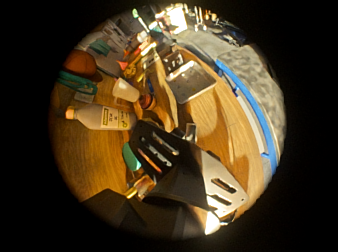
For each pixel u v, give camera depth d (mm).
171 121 196
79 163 102
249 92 126
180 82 192
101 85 272
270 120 77
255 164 73
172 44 128
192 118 168
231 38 480
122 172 220
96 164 150
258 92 99
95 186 107
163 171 52
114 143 255
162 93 224
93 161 146
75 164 89
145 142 80
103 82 288
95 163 148
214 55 820
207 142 143
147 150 60
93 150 162
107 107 165
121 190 169
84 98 171
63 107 93
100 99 254
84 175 98
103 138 217
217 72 232
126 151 192
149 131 61
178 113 188
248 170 79
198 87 164
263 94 90
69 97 115
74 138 115
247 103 576
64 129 90
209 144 140
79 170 92
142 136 64
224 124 128
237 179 88
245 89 137
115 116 183
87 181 96
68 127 103
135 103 296
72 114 77
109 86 327
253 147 84
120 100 385
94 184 108
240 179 84
